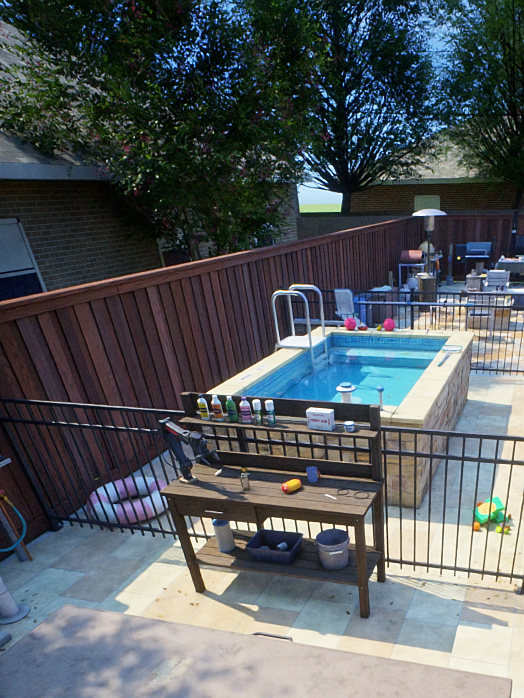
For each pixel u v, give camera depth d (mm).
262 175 9437
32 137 7544
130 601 4114
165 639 2297
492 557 4512
